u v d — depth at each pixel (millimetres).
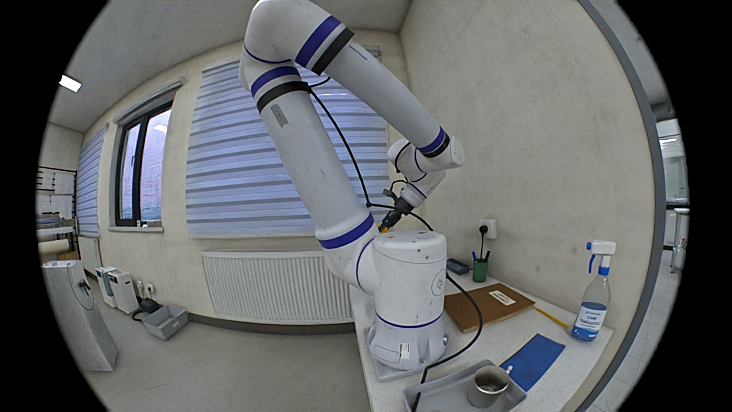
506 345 296
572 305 292
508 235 634
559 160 376
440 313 330
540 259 463
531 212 515
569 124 309
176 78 1064
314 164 379
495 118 640
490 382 197
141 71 823
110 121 888
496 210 706
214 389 558
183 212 1212
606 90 137
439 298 322
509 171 613
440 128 456
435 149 478
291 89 337
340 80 337
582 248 297
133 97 988
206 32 932
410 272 308
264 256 1208
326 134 405
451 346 340
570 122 303
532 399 120
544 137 420
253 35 222
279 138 362
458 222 1009
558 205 396
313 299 1258
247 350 1033
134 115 1061
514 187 595
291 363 986
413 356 293
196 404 377
